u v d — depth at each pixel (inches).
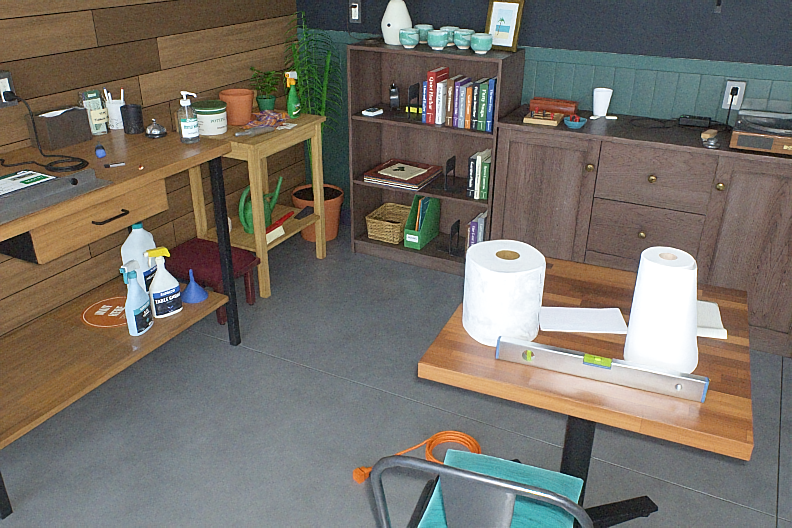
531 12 129.97
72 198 83.60
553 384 60.78
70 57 105.66
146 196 94.24
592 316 71.16
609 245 123.82
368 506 87.54
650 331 60.90
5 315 105.07
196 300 113.58
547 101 129.73
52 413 88.97
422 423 102.09
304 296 136.50
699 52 120.00
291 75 133.92
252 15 139.89
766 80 117.14
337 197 155.90
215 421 102.17
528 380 61.28
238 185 147.03
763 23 114.25
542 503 59.30
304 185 162.83
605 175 119.26
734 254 115.05
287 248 156.58
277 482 91.16
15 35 97.46
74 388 92.70
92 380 94.32
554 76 132.62
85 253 115.63
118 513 86.35
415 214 151.19
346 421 102.36
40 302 109.97
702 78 121.30
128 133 108.70
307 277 143.84
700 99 122.73
